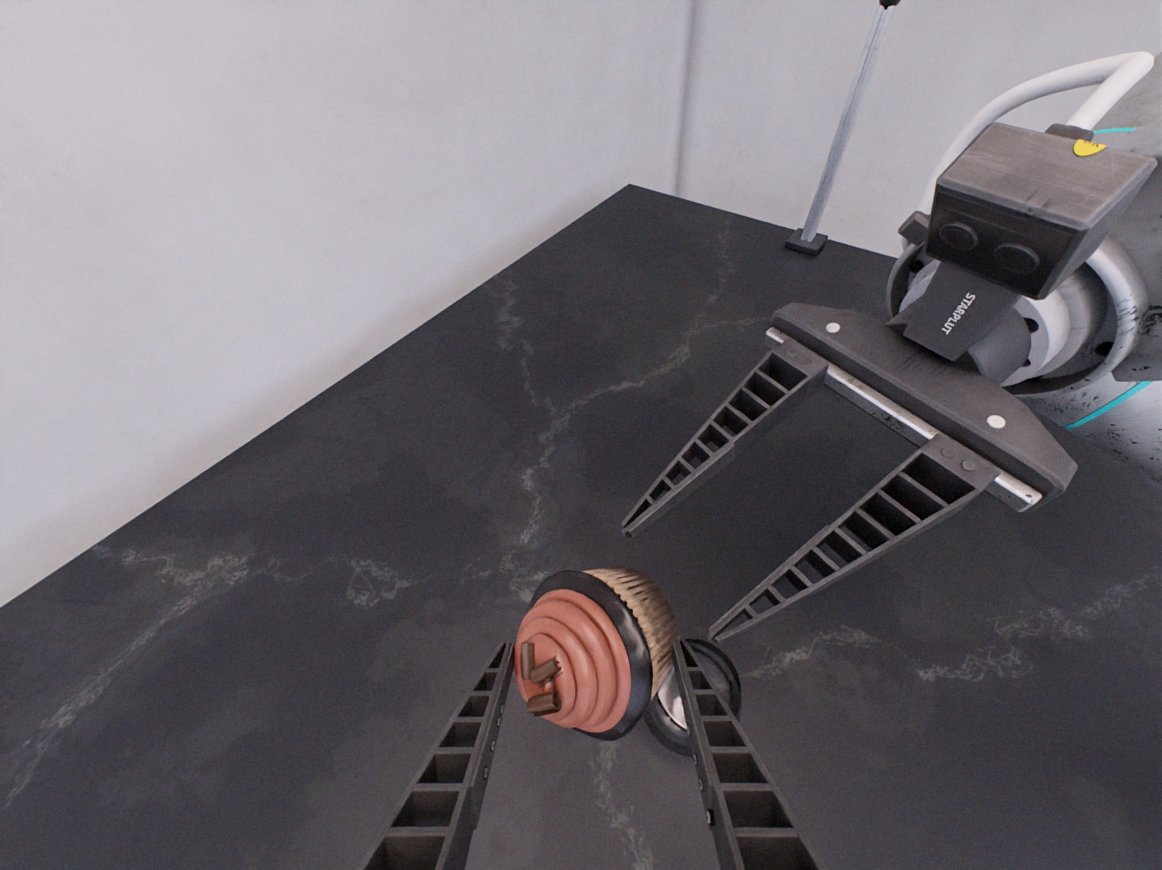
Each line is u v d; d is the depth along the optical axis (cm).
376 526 55.2
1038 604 45.8
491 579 50.4
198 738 42.6
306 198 65.5
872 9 91.2
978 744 39.2
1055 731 39.5
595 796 38.3
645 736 40.7
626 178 120.7
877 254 84.7
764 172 123.0
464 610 48.4
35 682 46.5
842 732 40.2
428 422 65.2
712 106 121.0
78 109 46.5
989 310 17.0
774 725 40.7
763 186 125.5
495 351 73.9
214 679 45.7
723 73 114.6
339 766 40.6
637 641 17.0
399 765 40.4
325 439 64.2
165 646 47.9
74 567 54.1
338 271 73.8
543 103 89.3
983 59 86.2
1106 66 14.9
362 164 69.1
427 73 70.3
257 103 56.7
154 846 38.1
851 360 20.9
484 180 87.1
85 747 42.7
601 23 91.1
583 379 68.8
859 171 109.4
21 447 55.0
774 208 127.3
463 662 45.3
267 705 44.0
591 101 98.6
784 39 102.8
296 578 51.7
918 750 39.1
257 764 41.1
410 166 74.9
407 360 73.7
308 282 71.1
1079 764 38.1
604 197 117.3
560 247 92.4
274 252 65.6
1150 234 16.4
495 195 90.6
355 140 66.9
